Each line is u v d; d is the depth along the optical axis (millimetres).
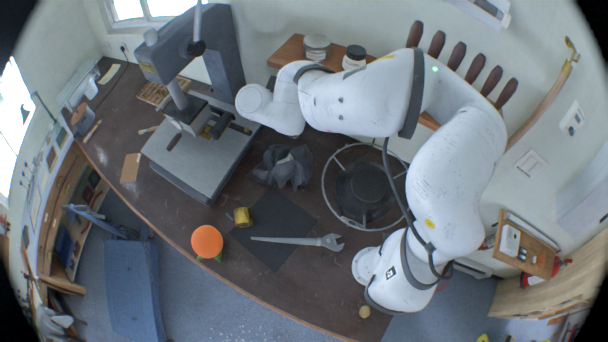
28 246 483
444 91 247
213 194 691
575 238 363
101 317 1111
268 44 692
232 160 738
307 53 531
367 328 600
